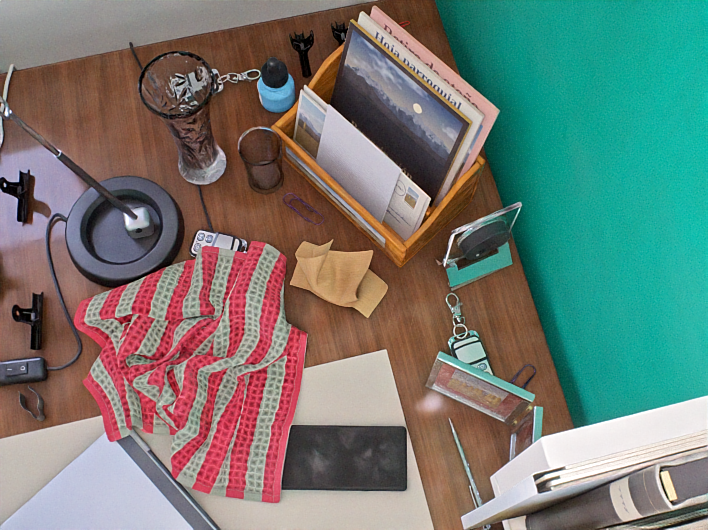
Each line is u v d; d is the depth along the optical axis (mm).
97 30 1353
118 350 1027
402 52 1015
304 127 1132
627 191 813
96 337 1077
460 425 1048
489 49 1146
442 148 1054
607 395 985
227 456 1016
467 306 1102
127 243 1121
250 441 1028
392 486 1006
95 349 1075
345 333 1087
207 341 1053
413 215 1071
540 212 1084
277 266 1098
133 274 1085
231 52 1234
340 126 1063
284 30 1249
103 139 1182
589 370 1028
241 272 1073
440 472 1027
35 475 1016
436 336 1087
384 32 1019
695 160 673
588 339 1008
